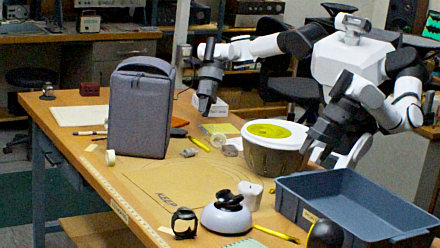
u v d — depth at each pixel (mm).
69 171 2386
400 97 2142
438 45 4543
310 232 1595
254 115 5348
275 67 4386
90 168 2098
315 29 2503
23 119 4402
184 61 2918
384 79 2342
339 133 1972
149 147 2191
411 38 4687
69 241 3267
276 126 2217
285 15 5449
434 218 1781
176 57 2945
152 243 1718
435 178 3365
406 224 1869
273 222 1877
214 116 2692
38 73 4071
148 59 2159
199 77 2416
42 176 2867
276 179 1921
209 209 1788
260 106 5369
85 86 2761
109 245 2850
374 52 2280
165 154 2226
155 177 2074
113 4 4031
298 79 4797
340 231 1596
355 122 2486
